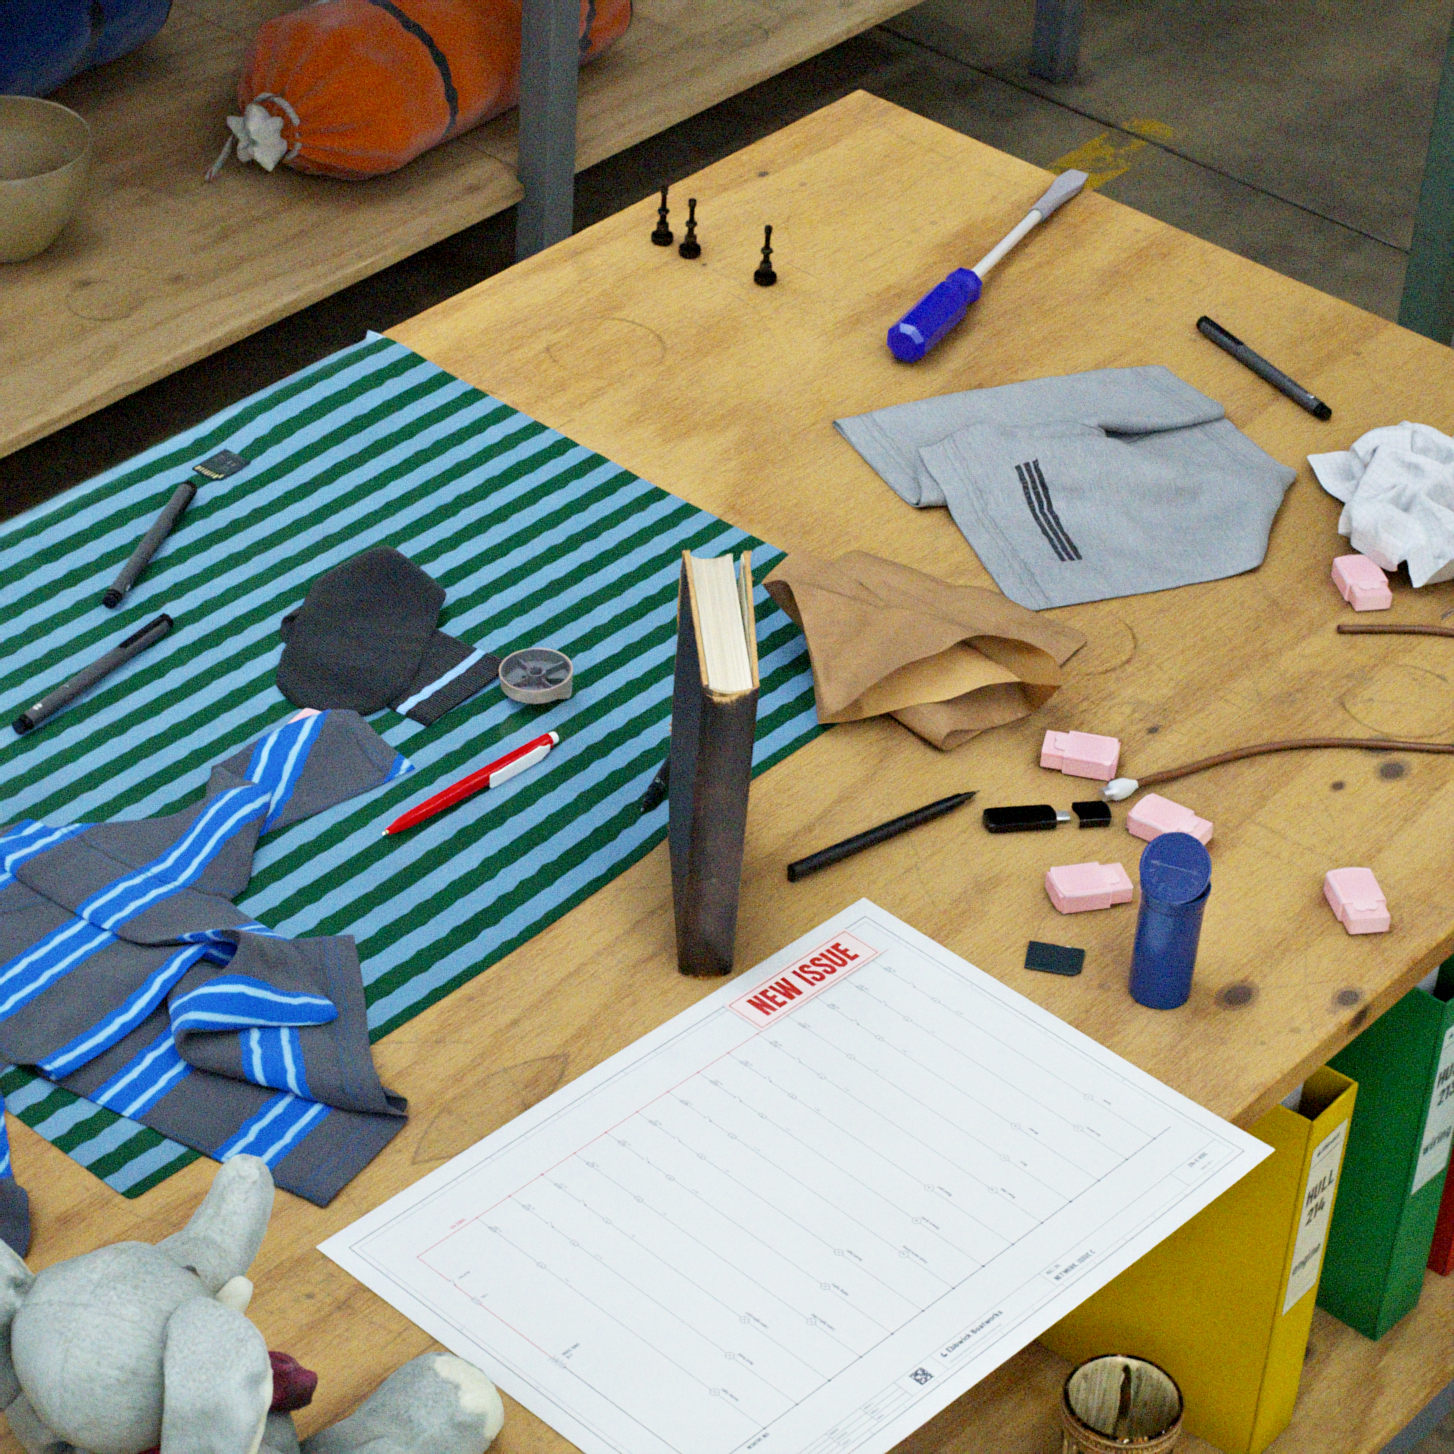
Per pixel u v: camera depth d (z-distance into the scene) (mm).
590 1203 2062
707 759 2123
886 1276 2031
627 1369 1968
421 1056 2150
